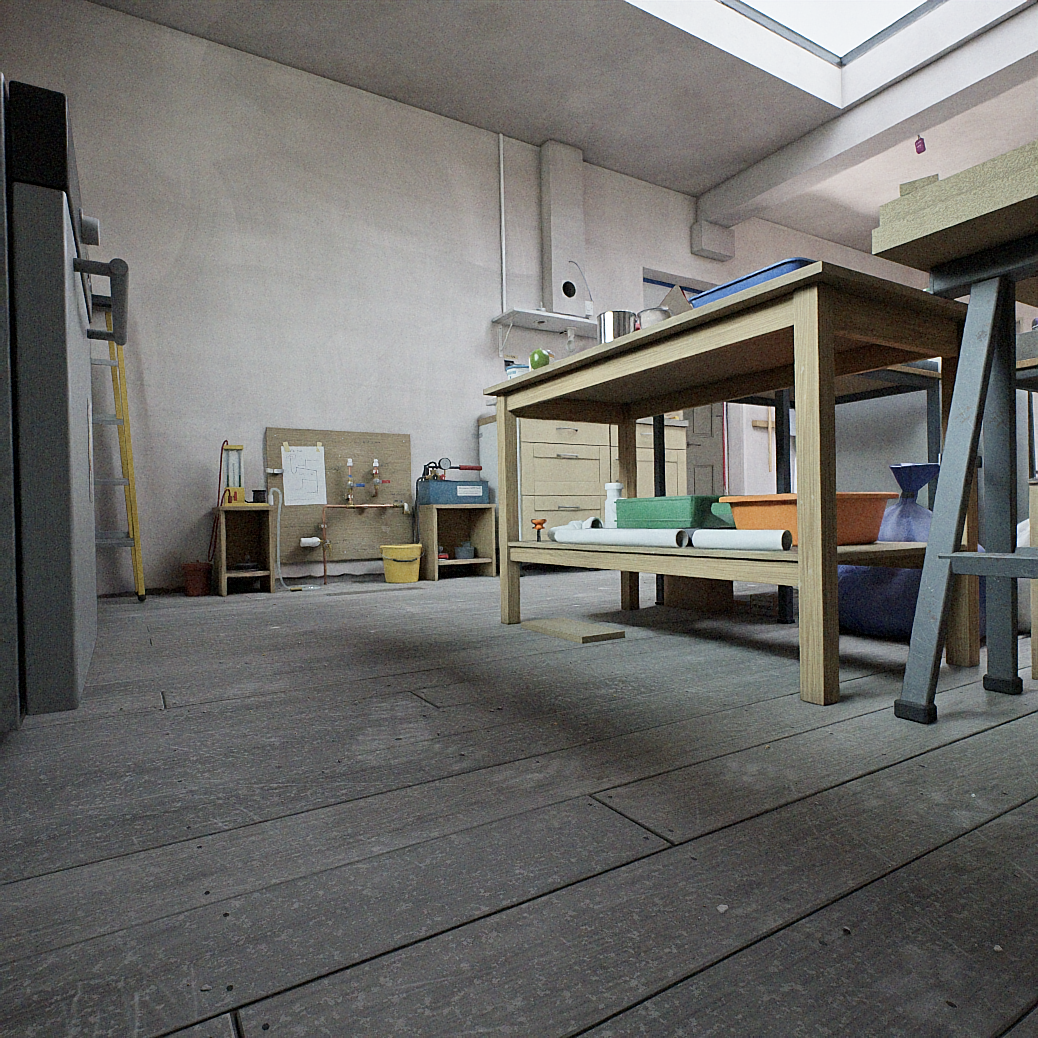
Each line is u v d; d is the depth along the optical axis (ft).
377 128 11.800
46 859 2.094
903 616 5.233
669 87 11.758
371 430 11.721
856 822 2.229
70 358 2.477
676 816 2.303
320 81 11.283
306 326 11.146
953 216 3.028
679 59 11.040
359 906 1.803
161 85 10.047
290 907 1.805
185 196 10.210
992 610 3.715
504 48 10.698
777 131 13.183
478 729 3.305
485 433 12.568
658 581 7.707
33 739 3.286
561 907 1.778
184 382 10.192
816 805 2.365
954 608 4.438
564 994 1.454
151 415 9.961
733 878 1.903
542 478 11.699
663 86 11.727
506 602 6.527
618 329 5.431
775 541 4.015
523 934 1.666
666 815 2.313
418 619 6.978
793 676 4.232
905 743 2.976
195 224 10.280
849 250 19.064
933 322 4.230
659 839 2.142
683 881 1.892
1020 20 10.127
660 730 3.232
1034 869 1.922
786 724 3.282
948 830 2.161
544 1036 1.337
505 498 6.502
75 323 2.803
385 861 2.038
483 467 12.667
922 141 13.095
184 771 2.815
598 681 4.203
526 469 11.509
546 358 5.859
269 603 8.642
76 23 9.494
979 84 10.730
